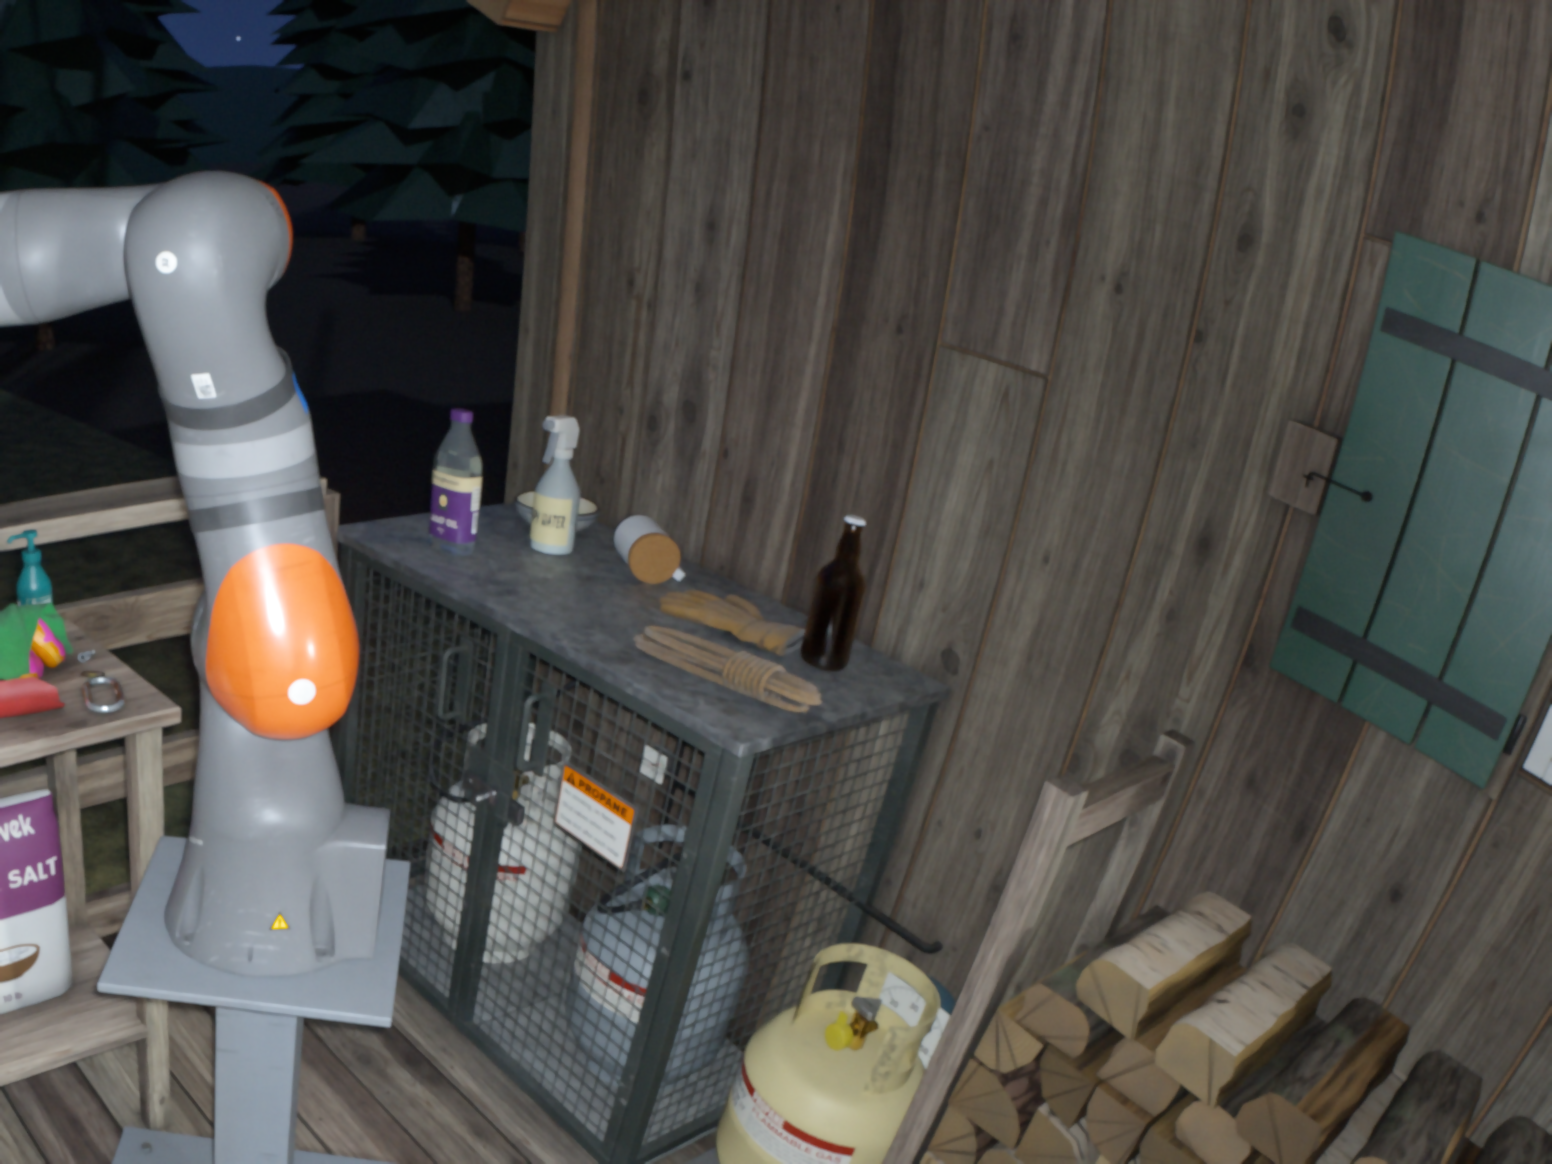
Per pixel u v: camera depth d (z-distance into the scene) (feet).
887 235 4.695
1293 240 3.026
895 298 4.814
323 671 3.857
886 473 5.277
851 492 5.511
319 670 3.850
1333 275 2.944
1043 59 3.581
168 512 6.369
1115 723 4.603
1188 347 3.646
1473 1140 3.391
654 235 5.946
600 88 5.776
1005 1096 4.378
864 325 5.035
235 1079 5.314
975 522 4.924
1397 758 3.404
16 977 6.666
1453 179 2.341
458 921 8.001
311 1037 7.762
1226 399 3.577
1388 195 2.597
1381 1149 3.009
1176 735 4.193
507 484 7.779
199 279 3.103
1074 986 4.073
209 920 4.648
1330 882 3.823
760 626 5.649
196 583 6.918
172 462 18.845
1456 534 2.815
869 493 5.415
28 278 3.403
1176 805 4.431
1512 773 2.959
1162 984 3.749
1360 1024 3.496
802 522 5.865
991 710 5.204
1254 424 3.509
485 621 6.160
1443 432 2.721
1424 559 2.966
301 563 3.740
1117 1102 3.886
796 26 4.538
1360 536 3.176
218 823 4.460
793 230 5.147
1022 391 4.428
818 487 5.686
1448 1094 3.164
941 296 4.590
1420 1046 3.568
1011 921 4.133
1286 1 2.551
